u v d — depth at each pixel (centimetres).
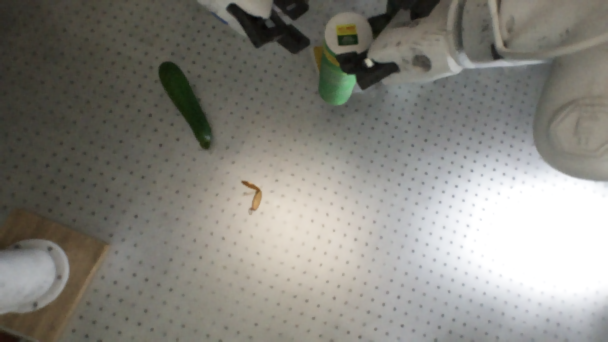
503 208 65.2
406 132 66.6
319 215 60.5
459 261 61.8
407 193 63.4
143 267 55.0
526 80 72.2
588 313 62.8
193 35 64.9
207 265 56.3
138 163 58.5
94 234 55.2
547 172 68.3
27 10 61.9
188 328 53.9
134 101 60.7
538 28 19.6
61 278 51.3
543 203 66.5
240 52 65.4
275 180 60.8
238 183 59.9
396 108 67.0
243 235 58.1
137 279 54.6
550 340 60.8
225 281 56.1
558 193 67.4
